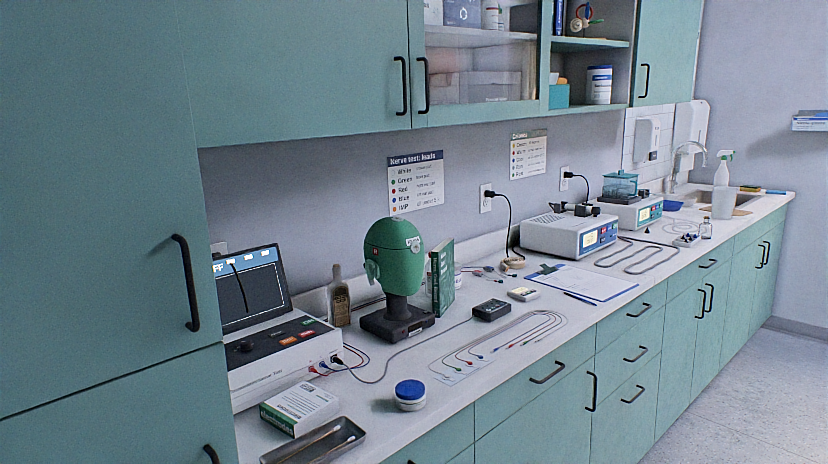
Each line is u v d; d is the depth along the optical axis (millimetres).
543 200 2406
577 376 1603
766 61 3146
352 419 1085
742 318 2896
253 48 995
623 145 2865
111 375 670
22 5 554
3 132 558
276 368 1157
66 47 584
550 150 2379
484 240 2108
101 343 655
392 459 1070
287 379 1181
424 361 1308
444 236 1966
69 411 644
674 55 2342
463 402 1165
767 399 2666
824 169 3052
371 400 1149
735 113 3310
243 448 1009
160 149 666
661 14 2184
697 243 2212
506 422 1357
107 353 662
